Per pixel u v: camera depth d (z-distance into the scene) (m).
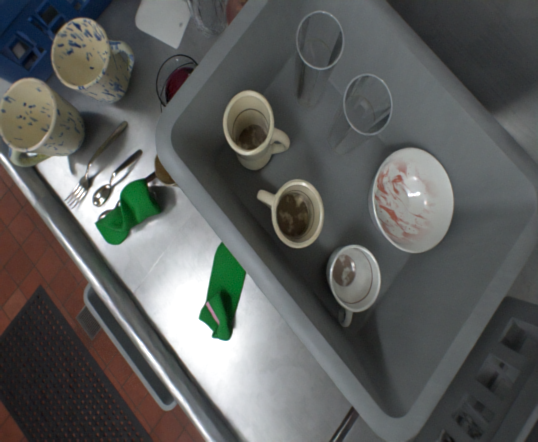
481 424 0.349
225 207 0.271
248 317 0.368
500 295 0.243
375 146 0.385
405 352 0.276
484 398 0.309
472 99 0.260
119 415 1.195
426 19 0.294
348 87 0.270
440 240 0.310
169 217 0.381
